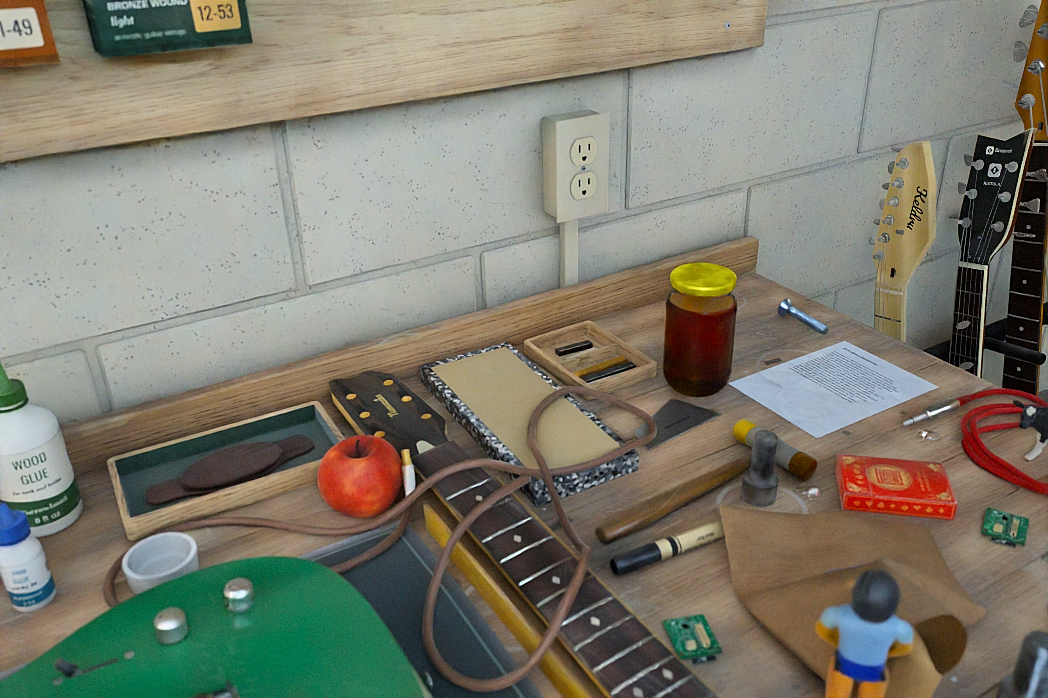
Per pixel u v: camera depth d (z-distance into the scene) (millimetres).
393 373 1007
